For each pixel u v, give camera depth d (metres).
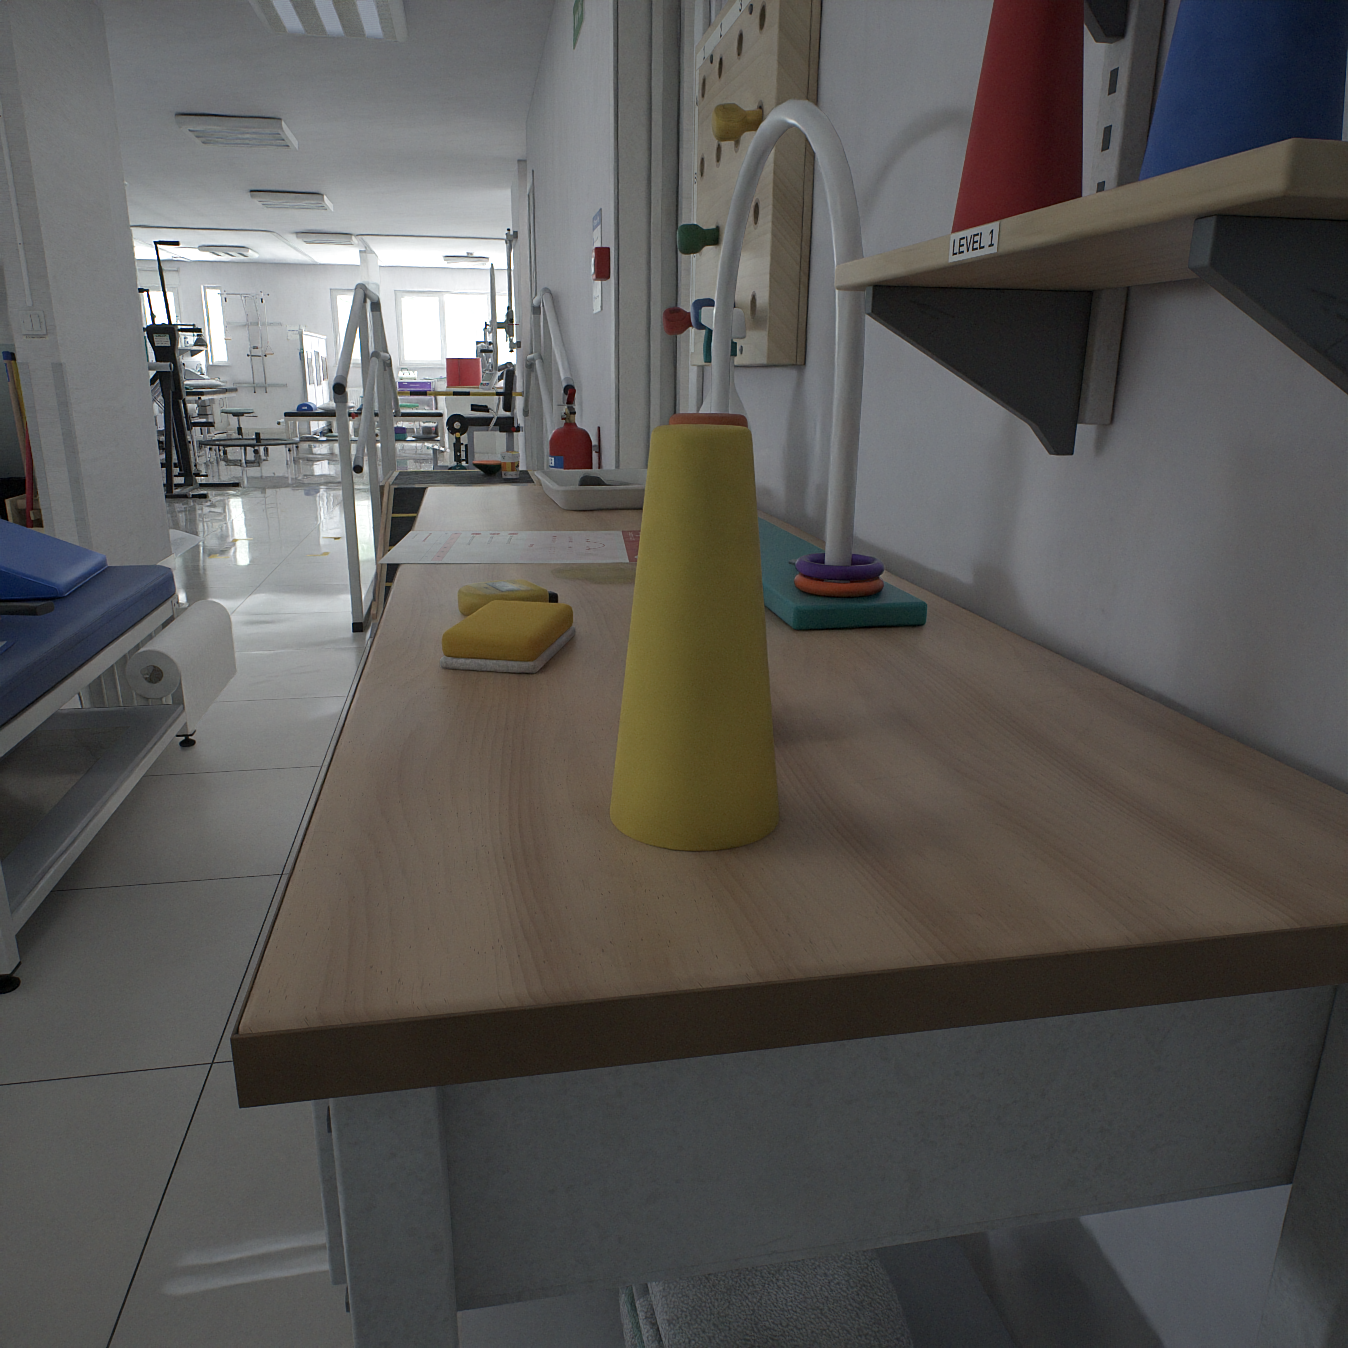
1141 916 0.376
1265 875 0.407
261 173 8.208
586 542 1.175
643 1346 0.724
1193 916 0.376
